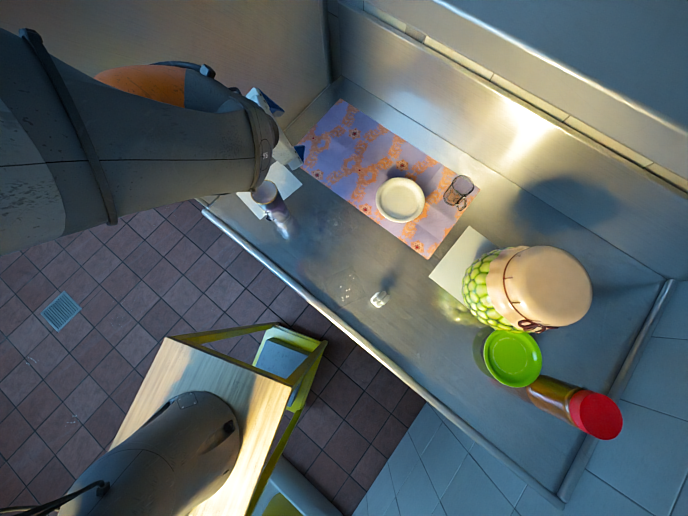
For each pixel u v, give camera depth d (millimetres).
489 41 200
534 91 208
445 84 616
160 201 204
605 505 492
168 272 1565
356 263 671
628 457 510
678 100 174
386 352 618
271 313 1498
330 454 1322
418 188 686
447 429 1061
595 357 608
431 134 762
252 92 423
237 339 1466
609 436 440
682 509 411
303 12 575
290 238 691
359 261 673
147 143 170
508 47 196
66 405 1396
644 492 459
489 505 690
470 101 609
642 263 660
